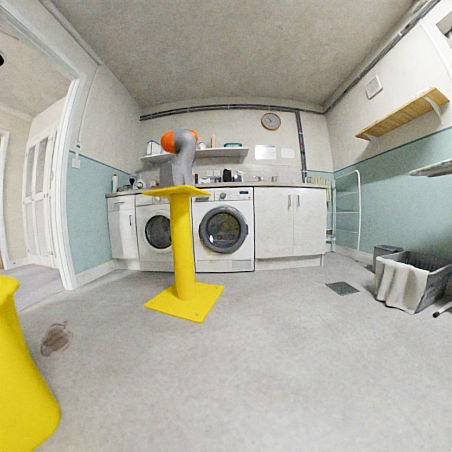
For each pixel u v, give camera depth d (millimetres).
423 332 312
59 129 687
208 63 1147
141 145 1822
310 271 1305
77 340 413
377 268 723
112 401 229
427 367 179
